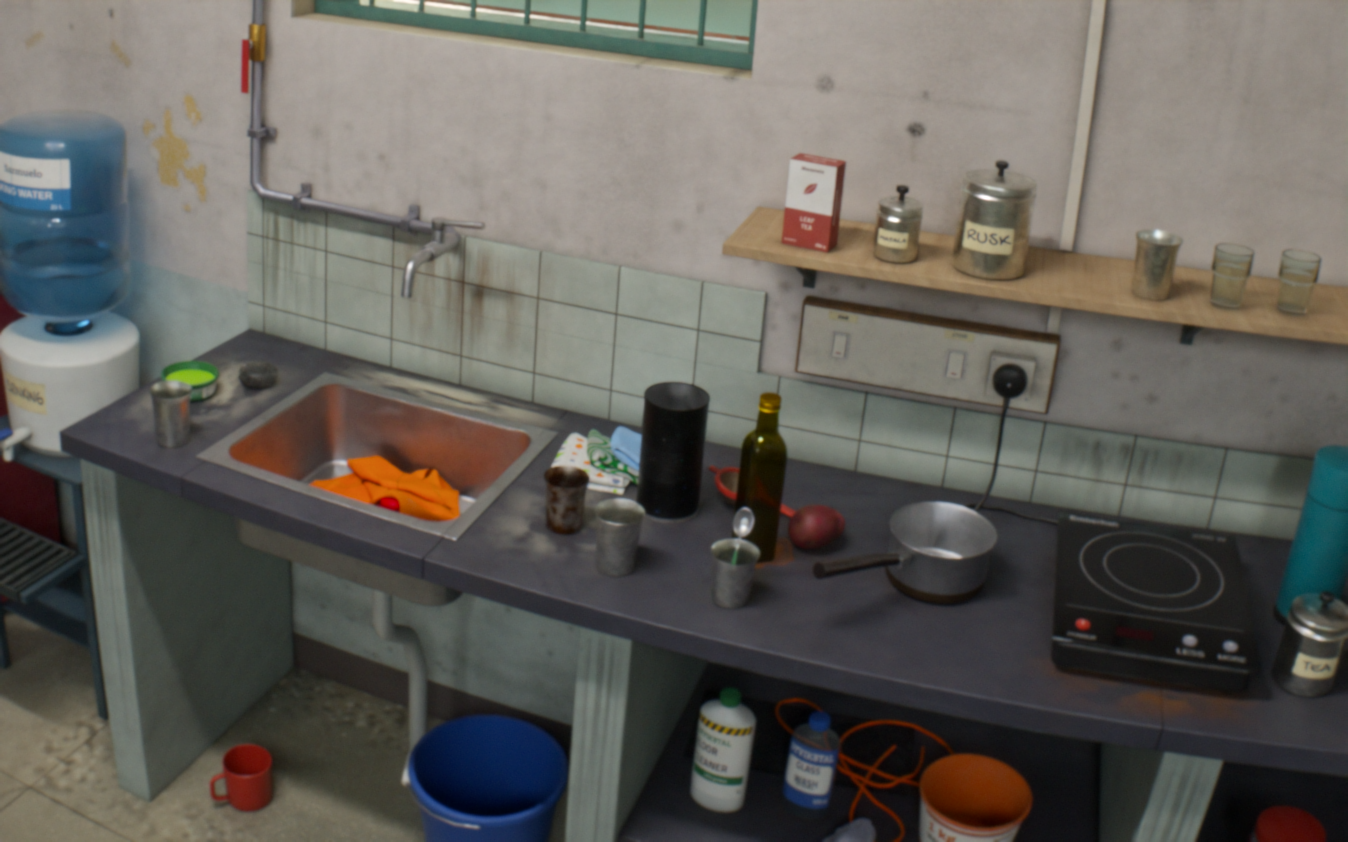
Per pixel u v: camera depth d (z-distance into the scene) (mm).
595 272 2123
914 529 1737
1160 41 1778
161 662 2046
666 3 2197
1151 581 1555
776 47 1984
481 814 2081
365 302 2295
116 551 1935
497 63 2157
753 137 2013
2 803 1933
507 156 2170
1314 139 1710
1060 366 1876
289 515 1735
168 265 2475
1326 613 1369
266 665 2387
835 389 1996
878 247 1777
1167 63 1777
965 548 1717
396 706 2404
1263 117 1734
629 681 1623
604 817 1658
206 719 2185
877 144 1944
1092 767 1836
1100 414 1860
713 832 1693
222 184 2398
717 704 1744
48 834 1881
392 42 2226
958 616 1578
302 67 2300
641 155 2083
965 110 1890
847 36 1943
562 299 2150
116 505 1920
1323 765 1255
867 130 1947
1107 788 1714
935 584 1598
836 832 1642
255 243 2371
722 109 2026
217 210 2410
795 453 2032
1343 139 1695
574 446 2003
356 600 2411
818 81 1966
